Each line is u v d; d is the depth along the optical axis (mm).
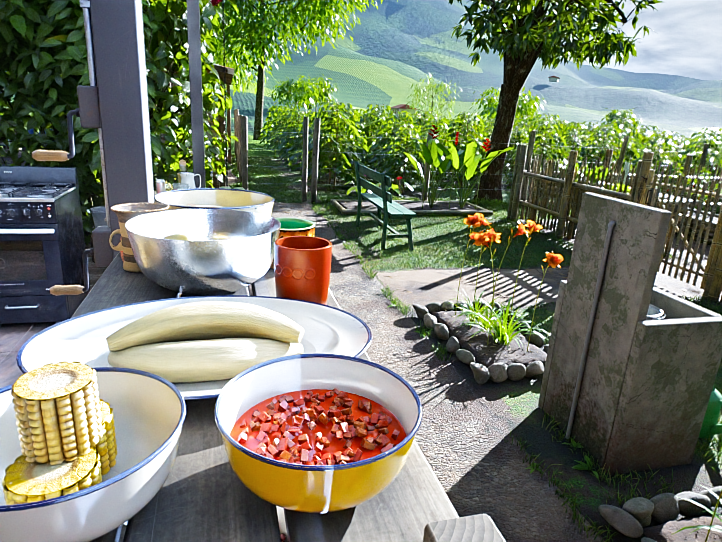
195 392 454
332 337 595
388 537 338
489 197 9702
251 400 414
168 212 820
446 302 3992
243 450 315
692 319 2160
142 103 1269
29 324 3433
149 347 499
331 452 367
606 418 2292
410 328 3742
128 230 686
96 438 330
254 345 518
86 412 319
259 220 841
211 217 857
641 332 2086
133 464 380
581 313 2440
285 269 681
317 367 445
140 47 1255
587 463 2323
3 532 269
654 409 2222
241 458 322
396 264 5335
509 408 2778
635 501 1980
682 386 2224
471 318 3573
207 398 438
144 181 1321
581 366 2418
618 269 2202
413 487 385
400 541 335
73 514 277
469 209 8476
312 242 741
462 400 2825
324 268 693
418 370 3129
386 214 5729
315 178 8445
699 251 6748
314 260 677
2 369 2857
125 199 1322
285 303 665
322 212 7722
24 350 498
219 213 858
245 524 342
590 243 2369
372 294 4399
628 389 2161
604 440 2307
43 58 4507
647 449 2289
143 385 398
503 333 3405
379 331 3658
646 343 2093
